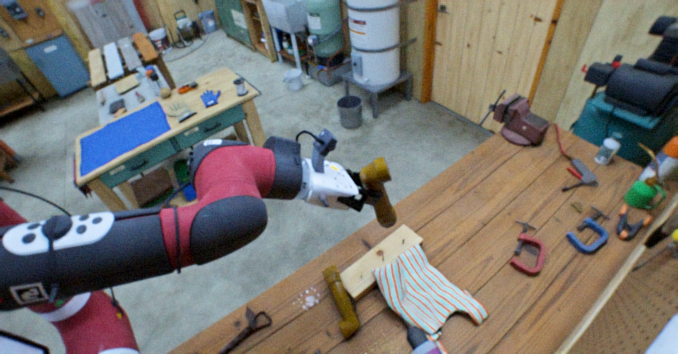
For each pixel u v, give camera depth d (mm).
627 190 1089
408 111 3135
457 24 2474
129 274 328
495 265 974
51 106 4636
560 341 786
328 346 876
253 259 2183
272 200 2541
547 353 772
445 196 1194
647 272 601
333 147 558
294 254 2172
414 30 2780
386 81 2946
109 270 314
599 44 1629
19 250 280
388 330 886
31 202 2963
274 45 4258
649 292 492
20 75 4541
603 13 1543
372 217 2304
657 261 599
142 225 330
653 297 456
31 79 4649
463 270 980
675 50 1191
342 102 3049
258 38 4622
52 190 3053
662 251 446
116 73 3002
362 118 3143
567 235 987
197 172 448
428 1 2476
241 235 386
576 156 1244
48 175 3261
